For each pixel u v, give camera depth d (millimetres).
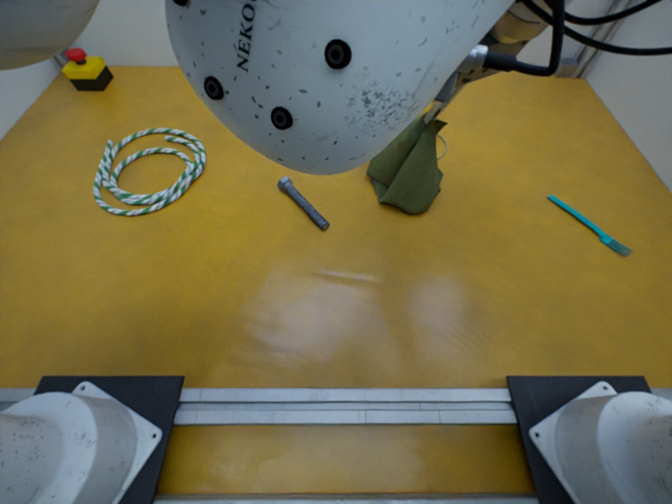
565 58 825
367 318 474
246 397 378
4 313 472
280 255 532
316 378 428
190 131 703
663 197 613
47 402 301
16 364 433
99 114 732
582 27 768
